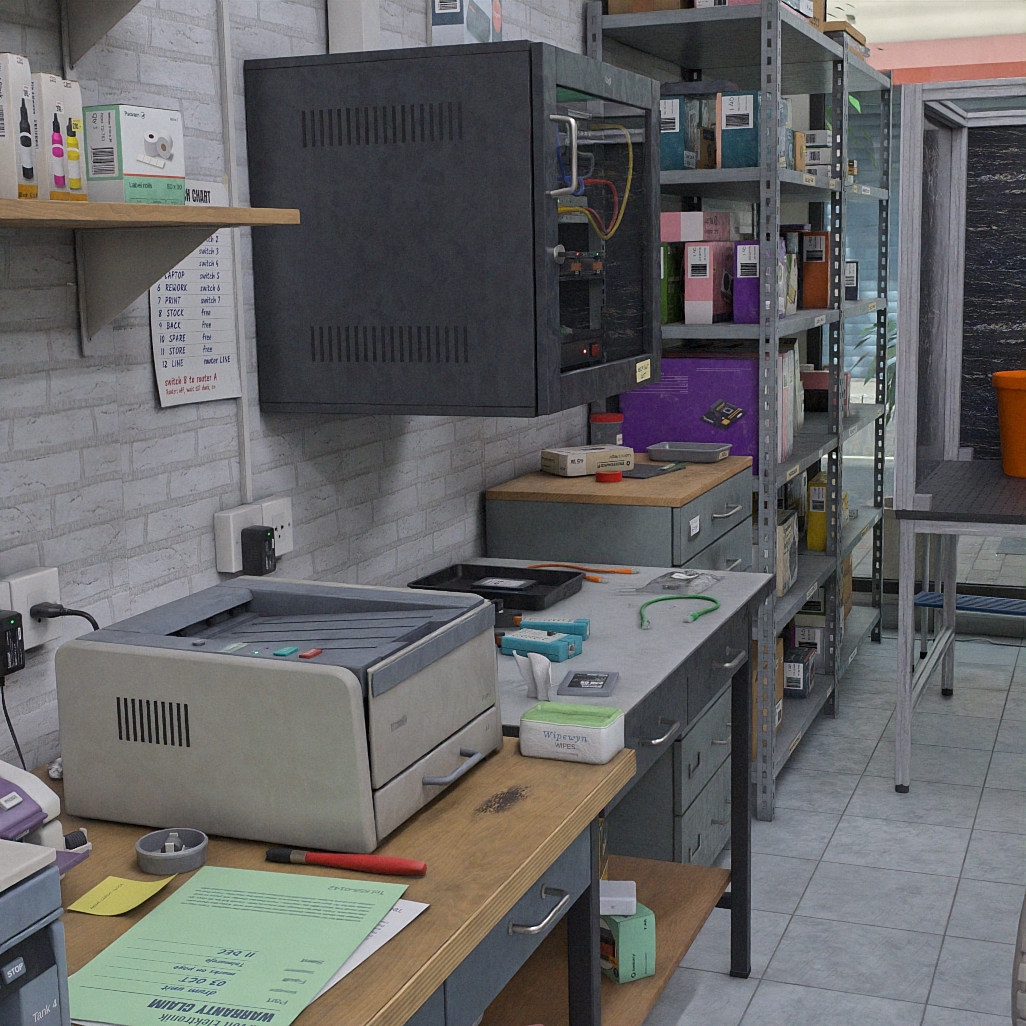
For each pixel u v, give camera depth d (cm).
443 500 291.8
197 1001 122.9
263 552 218.4
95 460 191.9
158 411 204.0
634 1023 232.7
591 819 169.2
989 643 527.7
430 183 212.0
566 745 179.5
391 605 179.0
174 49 204.1
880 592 530.3
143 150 175.5
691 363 362.7
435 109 210.0
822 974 290.3
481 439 308.0
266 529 219.2
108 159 173.2
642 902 275.7
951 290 448.7
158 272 183.2
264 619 183.5
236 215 173.3
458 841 156.2
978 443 456.6
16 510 178.5
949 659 465.7
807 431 445.5
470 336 213.5
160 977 127.2
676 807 303.9
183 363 208.1
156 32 200.1
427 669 162.7
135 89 196.4
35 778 146.5
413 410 218.5
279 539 228.9
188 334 209.1
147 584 203.3
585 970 183.8
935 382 431.9
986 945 300.9
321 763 151.4
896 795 383.9
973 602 488.3
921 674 414.5
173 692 156.4
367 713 169.9
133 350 198.3
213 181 214.0
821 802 380.1
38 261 180.3
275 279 223.0
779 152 345.1
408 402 218.6
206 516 215.9
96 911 140.9
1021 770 400.2
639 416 369.4
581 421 364.9
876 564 529.4
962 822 365.1
